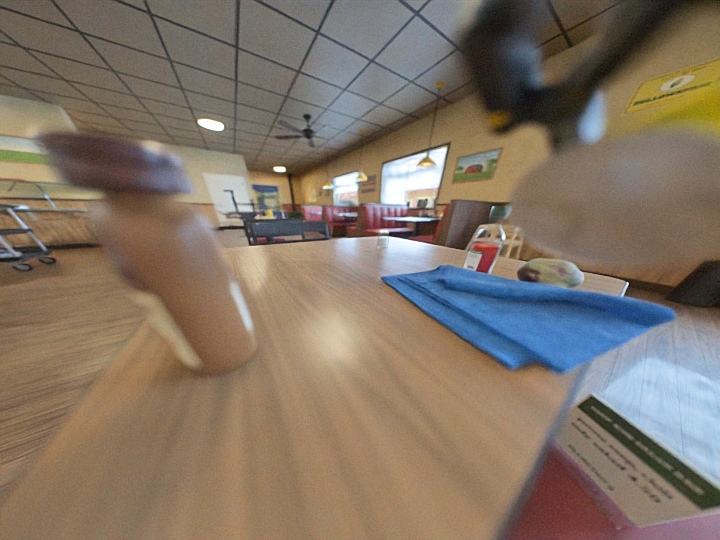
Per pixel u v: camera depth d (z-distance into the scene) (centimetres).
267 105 279.3
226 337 13.1
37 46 181.1
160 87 240.7
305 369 15.0
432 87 233.6
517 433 10.8
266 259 47.2
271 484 8.7
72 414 11.5
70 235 303.3
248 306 24.5
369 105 275.7
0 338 101.3
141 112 304.9
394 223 378.6
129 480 8.8
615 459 22.7
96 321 117.3
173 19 153.4
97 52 186.8
